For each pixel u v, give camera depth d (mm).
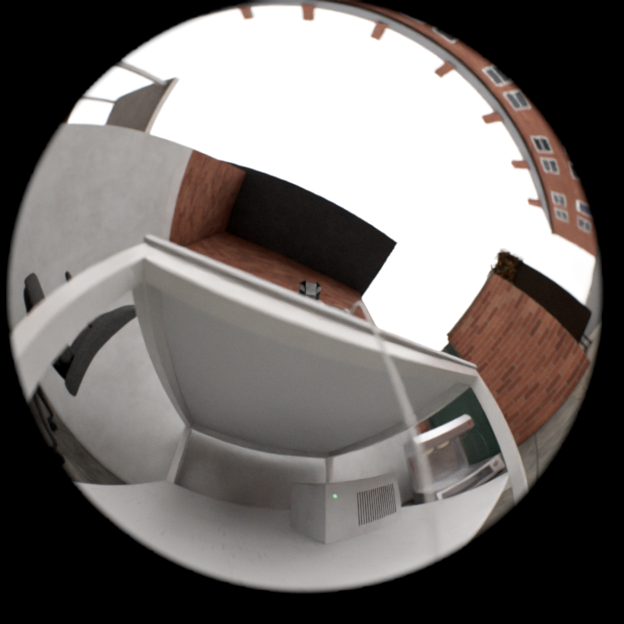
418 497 442
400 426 585
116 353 785
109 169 513
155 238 227
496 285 1193
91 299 96
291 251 4653
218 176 2558
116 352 791
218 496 440
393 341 312
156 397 795
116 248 1101
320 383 387
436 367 297
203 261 242
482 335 1237
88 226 582
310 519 200
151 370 927
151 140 766
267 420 545
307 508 250
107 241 921
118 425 415
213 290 213
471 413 950
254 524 190
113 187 687
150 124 828
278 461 853
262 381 392
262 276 3156
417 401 483
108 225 853
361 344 256
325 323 265
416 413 550
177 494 218
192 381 435
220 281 236
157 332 289
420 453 76
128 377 739
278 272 3633
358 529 132
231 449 798
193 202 2303
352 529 135
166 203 1668
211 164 2116
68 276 187
